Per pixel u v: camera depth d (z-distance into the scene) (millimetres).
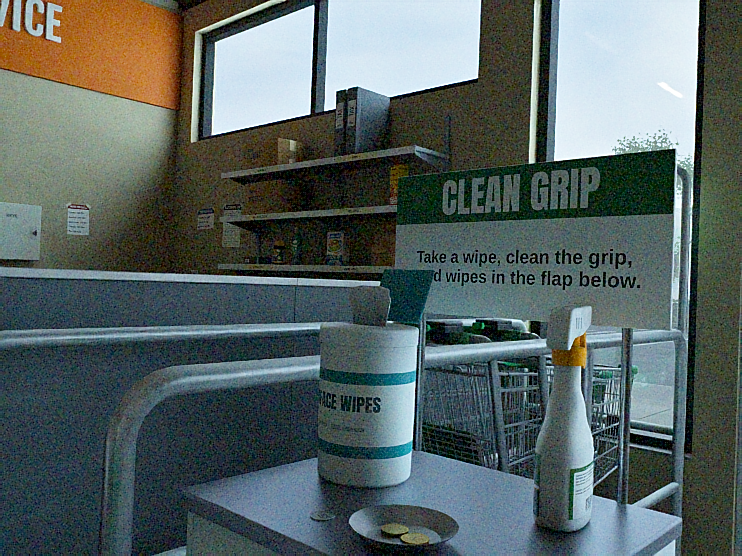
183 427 1901
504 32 3203
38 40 4410
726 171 2515
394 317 866
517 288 852
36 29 4393
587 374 1907
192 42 5100
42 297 1611
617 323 763
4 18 4237
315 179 4090
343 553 589
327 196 4011
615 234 768
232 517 678
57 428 1643
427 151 3240
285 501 721
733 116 2505
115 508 870
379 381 775
